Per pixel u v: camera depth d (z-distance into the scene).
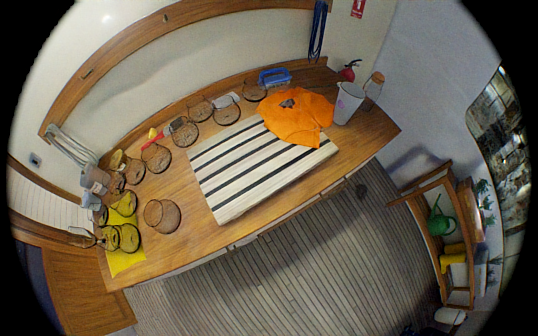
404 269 0.930
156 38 0.235
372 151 0.449
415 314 0.644
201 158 0.411
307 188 0.403
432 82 0.464
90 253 0.685
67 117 0.162
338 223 1.175
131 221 0.362
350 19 0.418
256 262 1.073
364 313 0.813
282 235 1.155
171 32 0.255
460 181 0.484
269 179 0.382
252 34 0.405
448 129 0.511
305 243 1.123
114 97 0.296
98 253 0.297
